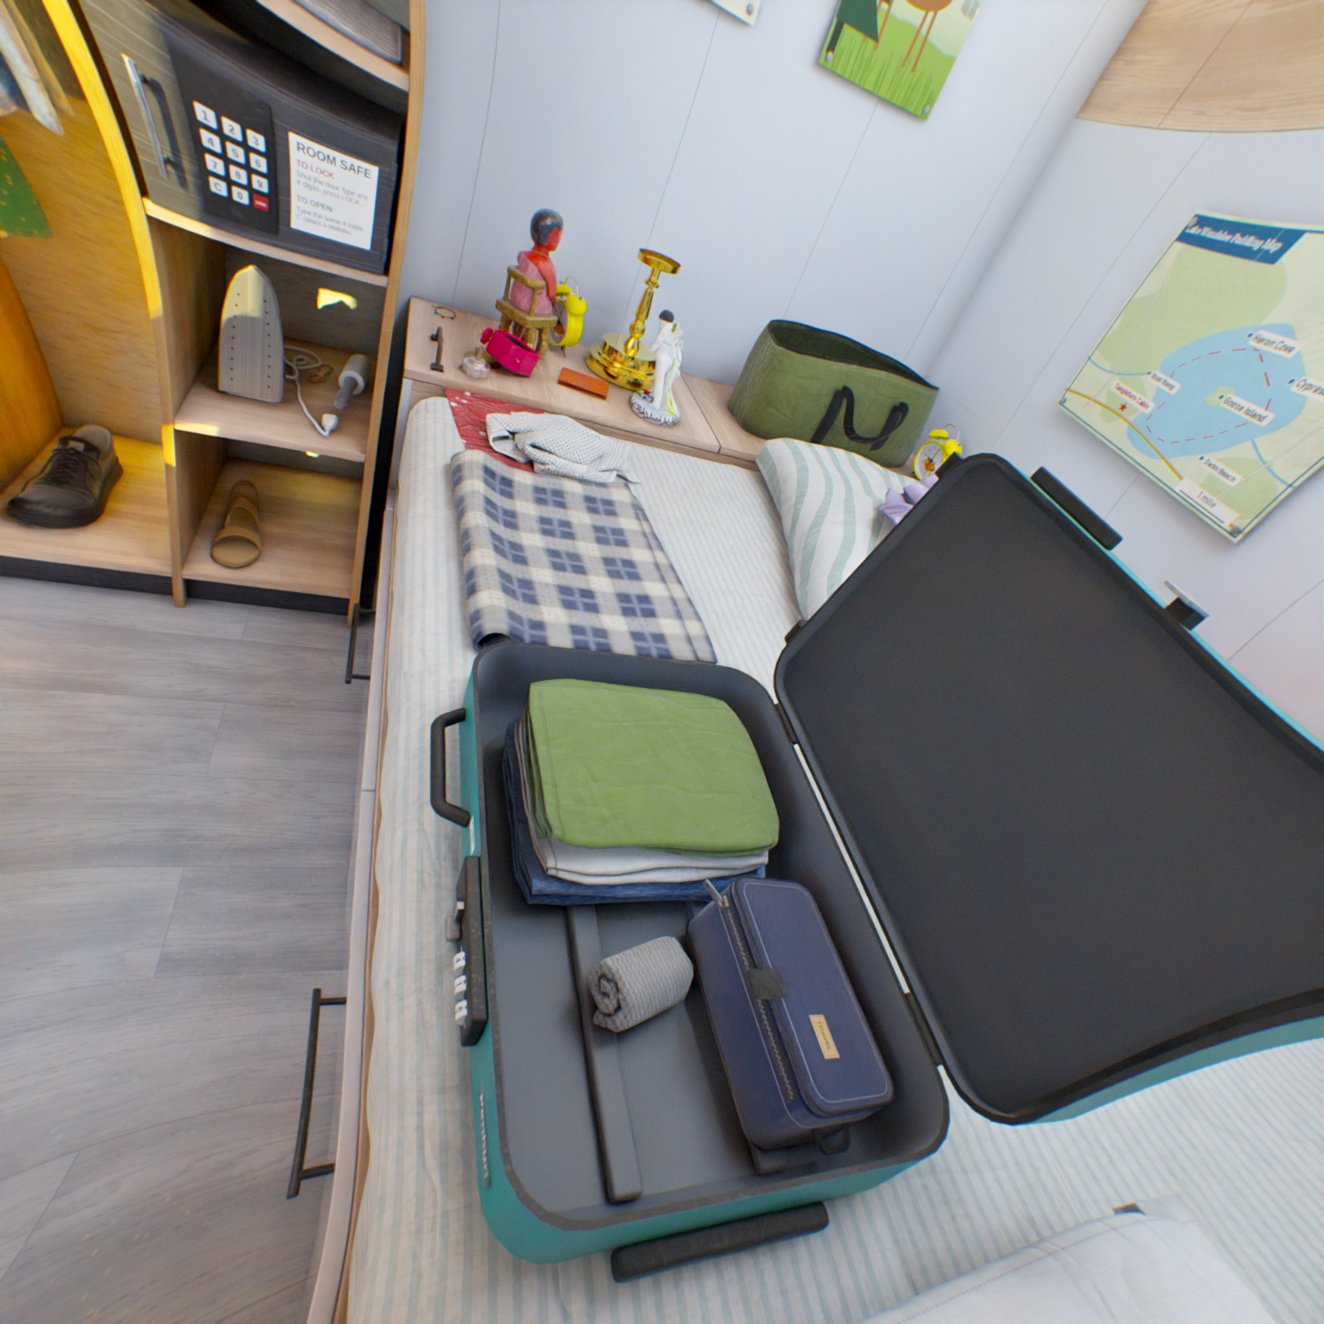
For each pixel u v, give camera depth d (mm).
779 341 1864
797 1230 537
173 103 1033
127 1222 893
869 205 1785
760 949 622
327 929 1185
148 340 1627
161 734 1329
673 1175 566
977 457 733
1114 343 1564
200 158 1061
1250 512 1289
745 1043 605
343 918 1207
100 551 1464
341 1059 829
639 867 672
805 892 710
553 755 695
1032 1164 681
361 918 883
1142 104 1621
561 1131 562
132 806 1215
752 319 1920
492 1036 490
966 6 1560
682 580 1226
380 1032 619
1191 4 1599
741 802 733
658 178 1645
